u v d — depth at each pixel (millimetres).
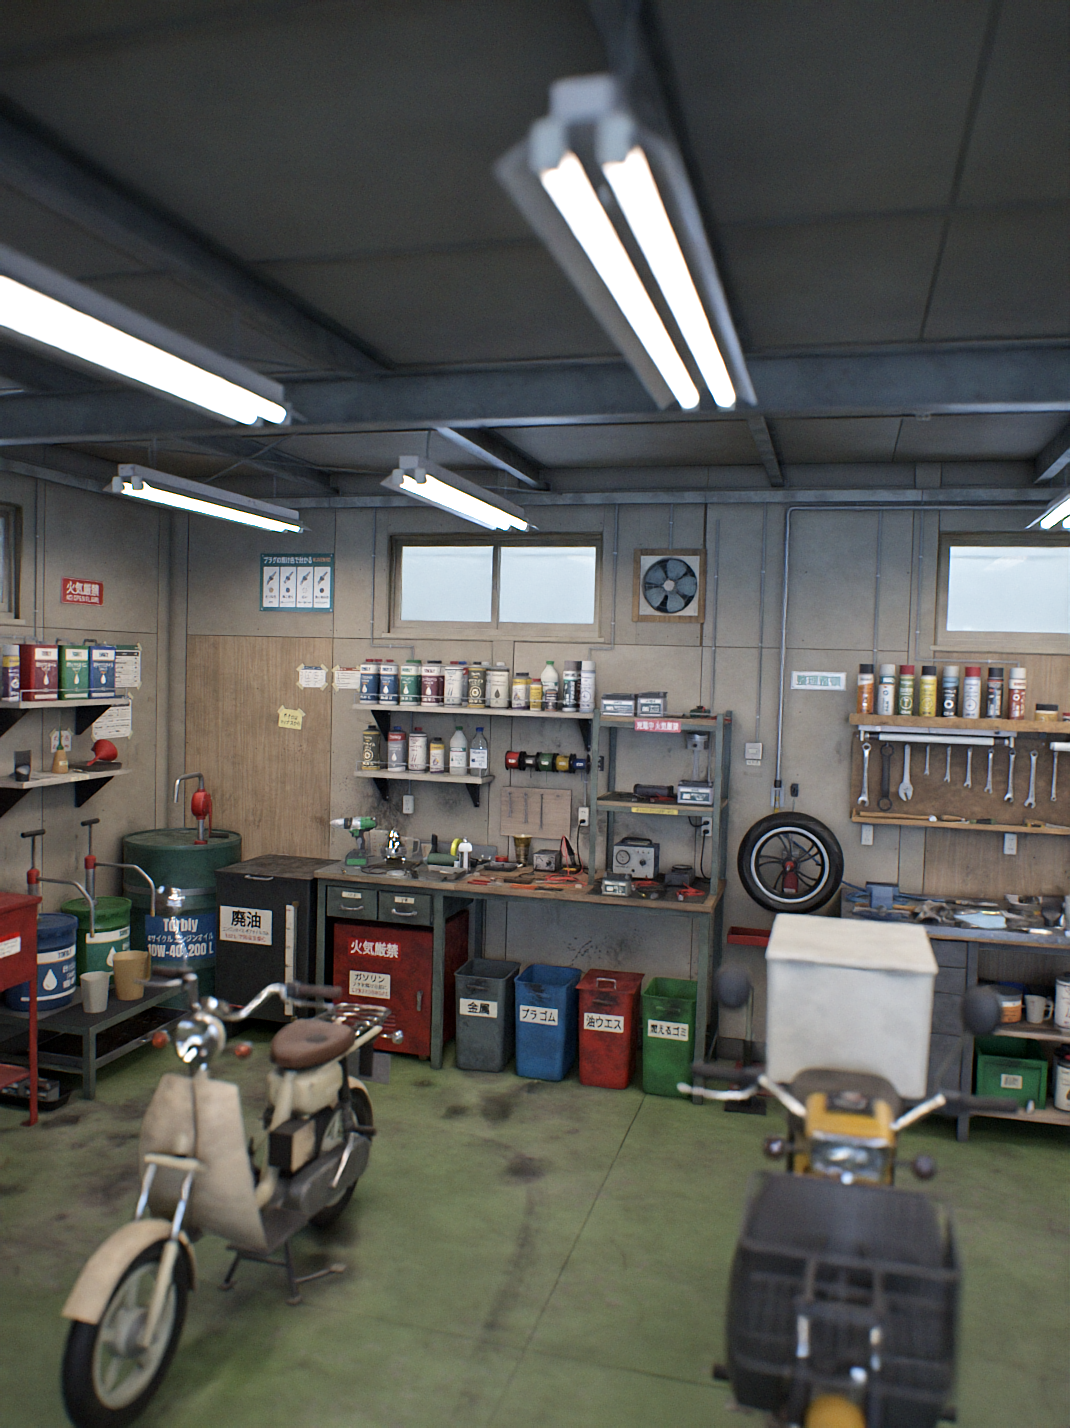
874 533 4809
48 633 4904
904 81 1676
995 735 4529
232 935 5104
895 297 2669
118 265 2588
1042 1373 2794
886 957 2845
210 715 5747
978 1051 4312
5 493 4610
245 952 5089
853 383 2810
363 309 2889
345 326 3043
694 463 4954
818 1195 2079
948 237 2285
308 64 1680
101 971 4905
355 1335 2898
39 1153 3891
